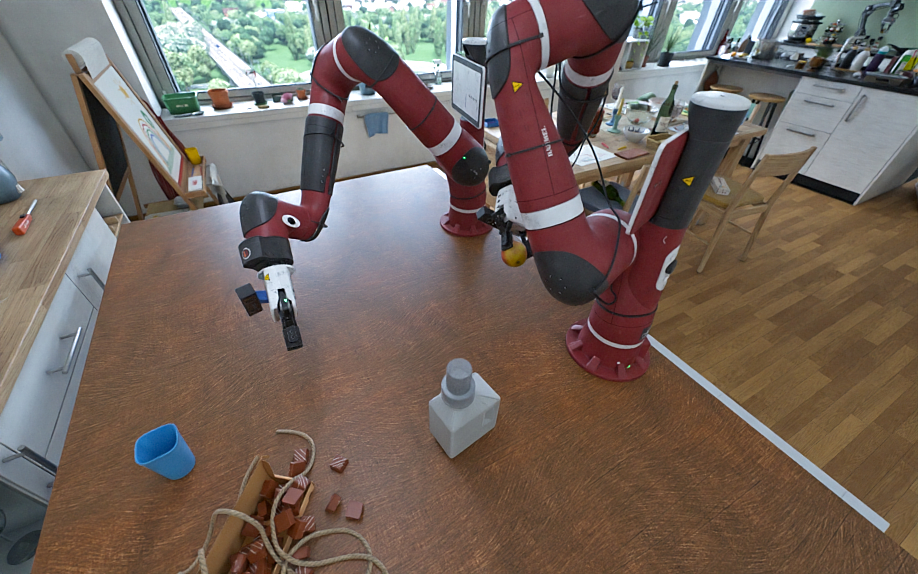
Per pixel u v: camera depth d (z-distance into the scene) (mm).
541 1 519
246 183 3036
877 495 1392
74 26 2119
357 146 3285
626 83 4329
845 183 3244
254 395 831
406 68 843
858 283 2386
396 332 986
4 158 1713
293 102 2950
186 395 828
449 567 595
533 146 571
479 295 1107
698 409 825
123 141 2281
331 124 901
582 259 626
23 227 1196
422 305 1069
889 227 2951
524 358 926
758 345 1960
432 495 678
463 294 1109
